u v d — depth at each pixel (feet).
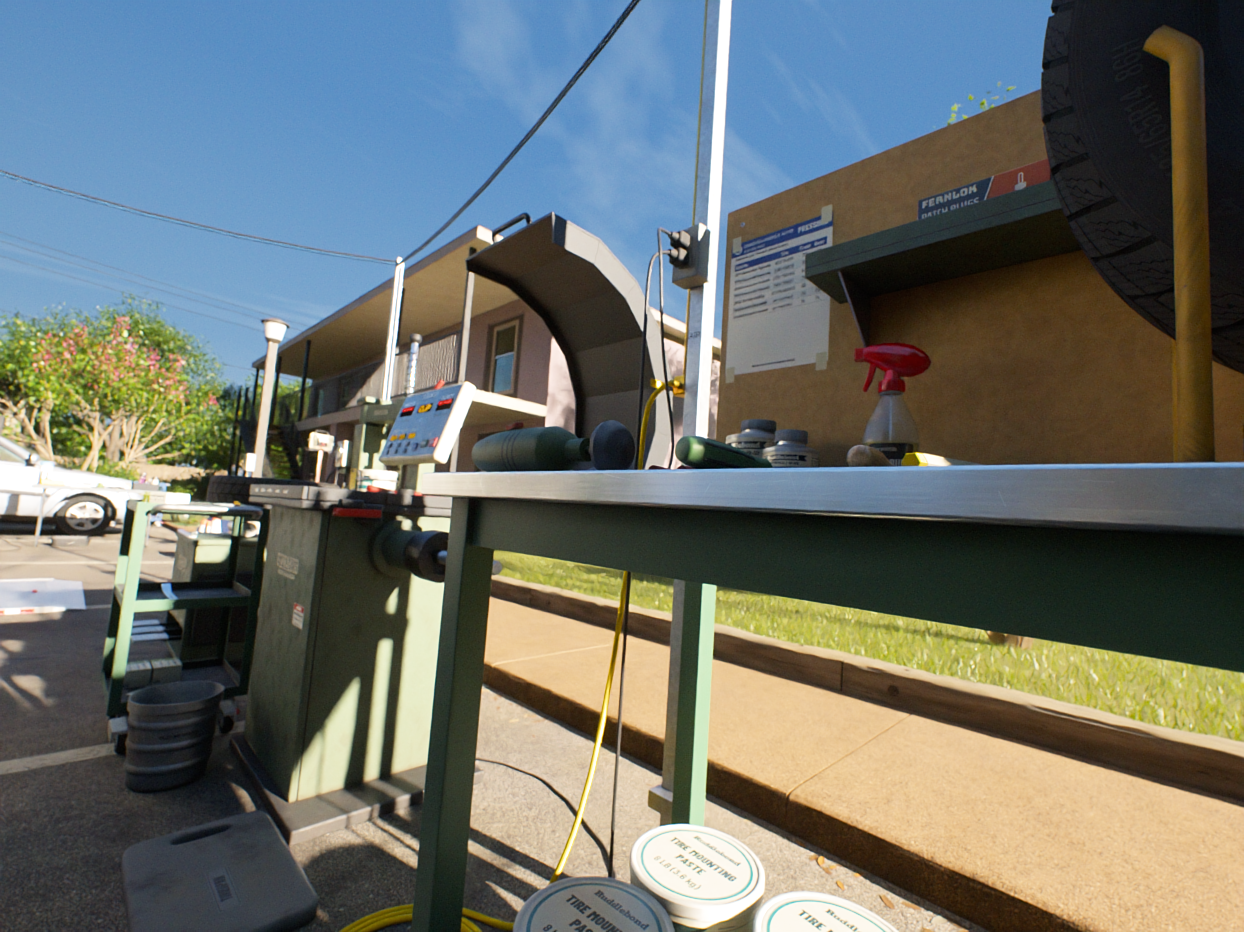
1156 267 1.312
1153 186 1.291
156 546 24.439
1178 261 1.188
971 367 2.692
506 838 4.618
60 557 19.063
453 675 2.239
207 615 8.082
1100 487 0.831
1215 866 4.346
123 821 4.491
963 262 2.618
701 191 4.112
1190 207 1.177
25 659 8.272
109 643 6.537
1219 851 4.571
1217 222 1.214
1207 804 5.422
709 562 1.465
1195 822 5.039
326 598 4.940
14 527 28.681
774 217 3.580
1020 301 2.581
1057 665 11.125
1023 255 2.517
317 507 4.839
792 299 3.418
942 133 2.908
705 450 1.430
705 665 3.461
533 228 5.099
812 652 8.899
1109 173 1.355
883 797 5.107
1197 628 0.834
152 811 4.656
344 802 4.786
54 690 7.148
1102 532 0.922
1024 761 6.179
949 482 0.973
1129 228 1.338
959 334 2.745
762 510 1.229
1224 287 1.221
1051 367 2.470
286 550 5.549
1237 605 0.809
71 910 3.529
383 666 5.291
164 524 36.113
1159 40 1.246
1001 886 3.943
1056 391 2.448
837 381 3.160
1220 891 4.025
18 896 3.616
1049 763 6.171
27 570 16.009
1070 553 0.948
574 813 5.074
